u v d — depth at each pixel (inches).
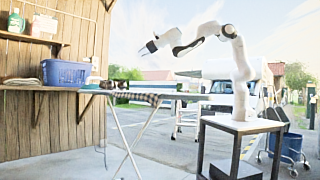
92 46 95.25
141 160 85.02
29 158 72.65
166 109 317.21
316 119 195.79
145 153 95.78
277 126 41.03
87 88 62.50
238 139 37.56
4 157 61.54
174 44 48.81
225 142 116.70
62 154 83.39
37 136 72.47
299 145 64.38
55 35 78.52
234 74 49.06
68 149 84.52
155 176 68.36
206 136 134.05
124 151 96.81
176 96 36.05
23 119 67.83
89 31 93.23
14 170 60.11
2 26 60.53
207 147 107.17
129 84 399.97
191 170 74.55
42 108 65.19
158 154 94.83
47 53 76.00
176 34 46.83
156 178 66.64
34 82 56.72
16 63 65.34
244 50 46.60
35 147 71.47
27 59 68.90
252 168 46.54
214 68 254.27
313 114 140.80
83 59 91.18
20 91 66.95
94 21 94.61
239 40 46.70
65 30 82.38
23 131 67.65
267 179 61.17
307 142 104.95
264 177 63.03
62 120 82.55
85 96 92.82
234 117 47.60
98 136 99.15
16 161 67.80
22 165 64.94
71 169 68.19
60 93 81.81
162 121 197.95
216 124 46.53
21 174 57.88
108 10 100.66
